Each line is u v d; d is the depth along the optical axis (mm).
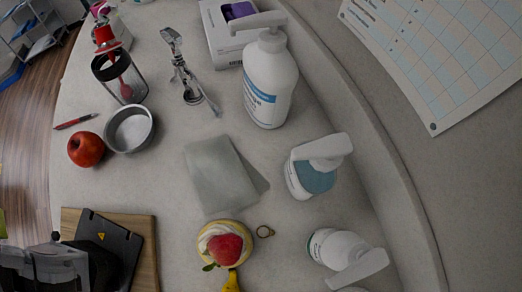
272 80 245
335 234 225
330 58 316
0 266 64
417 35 159
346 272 143
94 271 179
